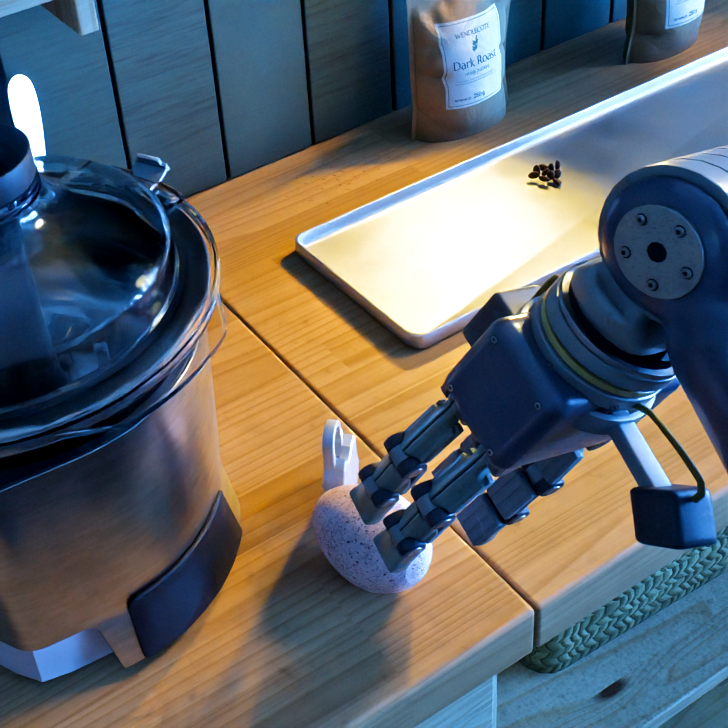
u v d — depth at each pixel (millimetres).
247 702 628
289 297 926
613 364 476
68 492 574
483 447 522
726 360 423
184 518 647
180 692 638
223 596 688
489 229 965
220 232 1018
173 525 638
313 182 1069
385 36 1109
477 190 1017
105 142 1000
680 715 1378
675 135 1052
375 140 1120
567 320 487
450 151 1084
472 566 684
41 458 571
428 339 846
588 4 1232
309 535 719
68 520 584
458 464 547
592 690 1023
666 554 705
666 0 1144
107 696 642
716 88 1114
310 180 1073
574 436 518
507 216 978
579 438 524
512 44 1201
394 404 807
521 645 662
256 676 640
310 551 708
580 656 1042
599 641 1048
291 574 695
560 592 662
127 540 614
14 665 652
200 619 676
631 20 1175
